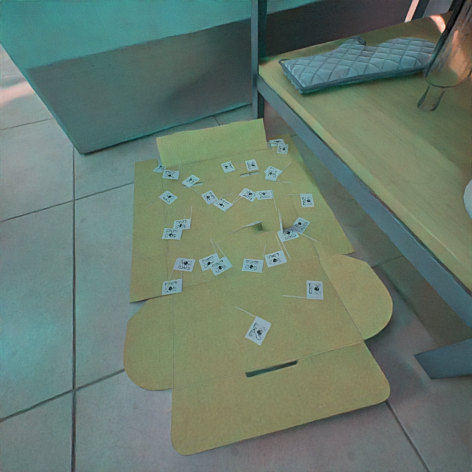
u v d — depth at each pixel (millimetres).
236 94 690
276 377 309
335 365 312
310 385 298
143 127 655
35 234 517
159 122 662
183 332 367
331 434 310
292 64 444
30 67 485
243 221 499
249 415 282
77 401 347
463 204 284
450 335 364
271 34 613
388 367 346
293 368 315
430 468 289
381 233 467
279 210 509
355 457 298
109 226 516
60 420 336
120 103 591
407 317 381
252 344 344
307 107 413
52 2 436
